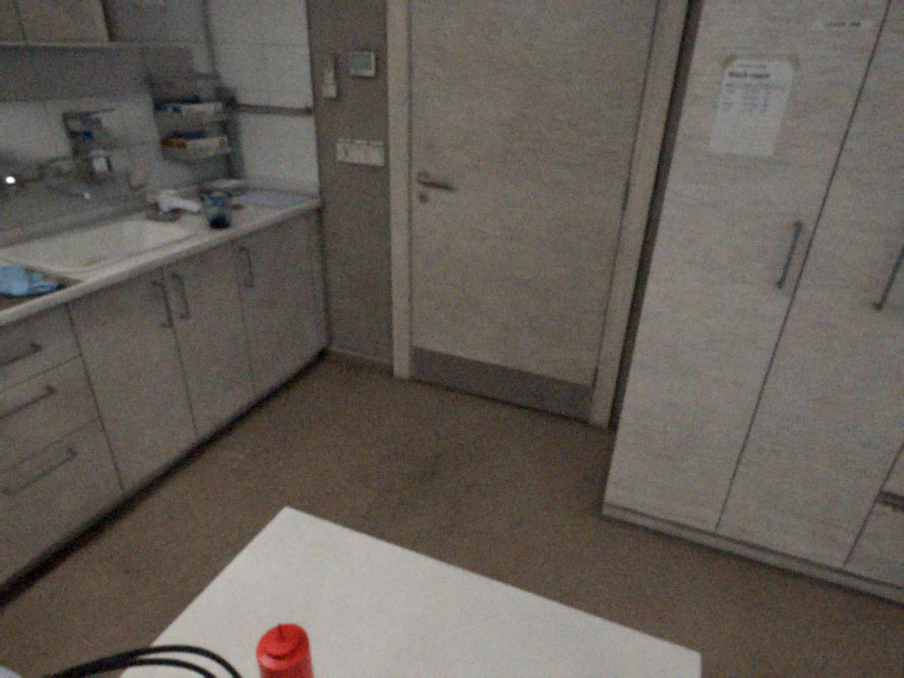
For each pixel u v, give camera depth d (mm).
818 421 1649
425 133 2402
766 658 1660
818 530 1789
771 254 1515
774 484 1781
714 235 1549
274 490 2221
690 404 1778
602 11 1976
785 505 1797
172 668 756
